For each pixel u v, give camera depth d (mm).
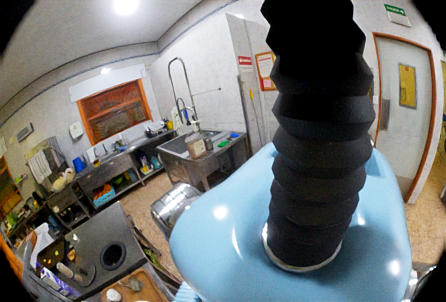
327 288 51
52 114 1551
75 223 1638
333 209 57
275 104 67
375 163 148
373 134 1097
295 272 78
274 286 70
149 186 2762
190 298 219
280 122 65
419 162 643
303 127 51
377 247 52
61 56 1155
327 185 53
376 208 80
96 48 1807
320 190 55
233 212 136
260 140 2050
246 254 99
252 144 2036
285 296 61
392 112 855
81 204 1793
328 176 52
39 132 1341
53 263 312
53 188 1367
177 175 2141
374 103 961
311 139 53
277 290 66
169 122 3168
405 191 873
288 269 81
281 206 77
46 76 1178
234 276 86
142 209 2141
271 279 76
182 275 121
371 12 427
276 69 53
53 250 419
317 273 72
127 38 2132
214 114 2206
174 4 1549
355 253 64
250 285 77
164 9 1612
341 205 56
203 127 2540
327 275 64
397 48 455
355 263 55
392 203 75
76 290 241
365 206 89
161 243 1509
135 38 2306
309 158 53
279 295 63
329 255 75
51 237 673
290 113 54
